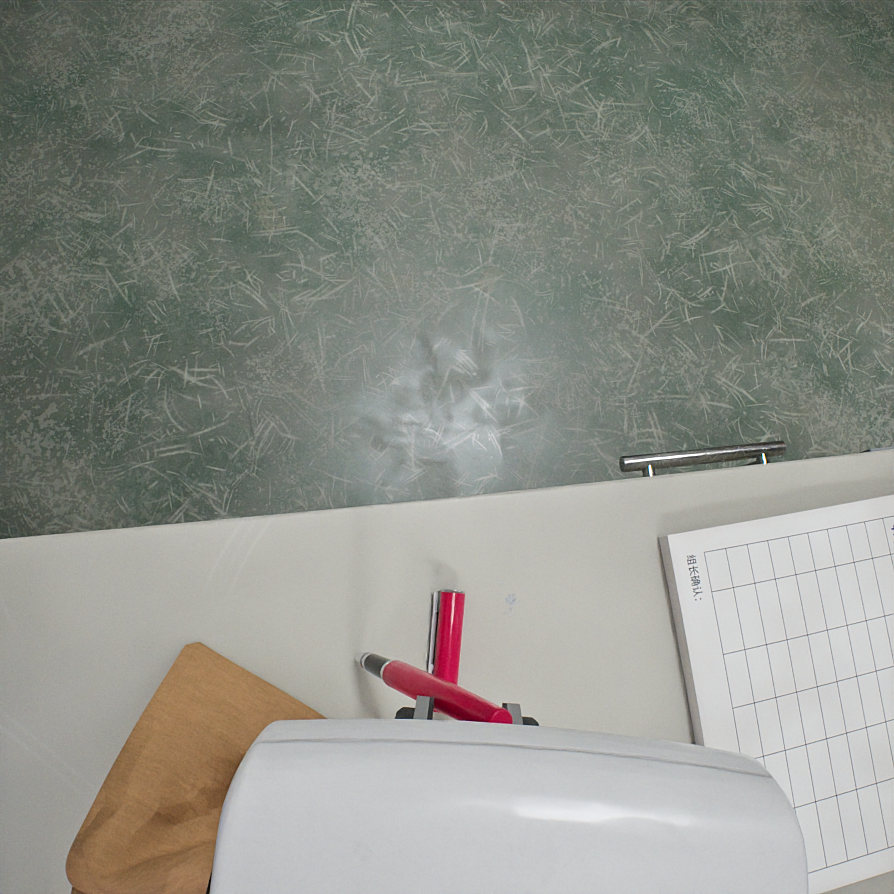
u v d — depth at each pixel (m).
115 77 1.401
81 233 1.320
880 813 0.373
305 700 0.360
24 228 1.307
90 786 0.336
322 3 1.504
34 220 1.313
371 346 1.346
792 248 1.522
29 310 1.274
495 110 1.496
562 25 1.574
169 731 0.332
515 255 1.426
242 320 1.324
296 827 0.069
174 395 1.278
